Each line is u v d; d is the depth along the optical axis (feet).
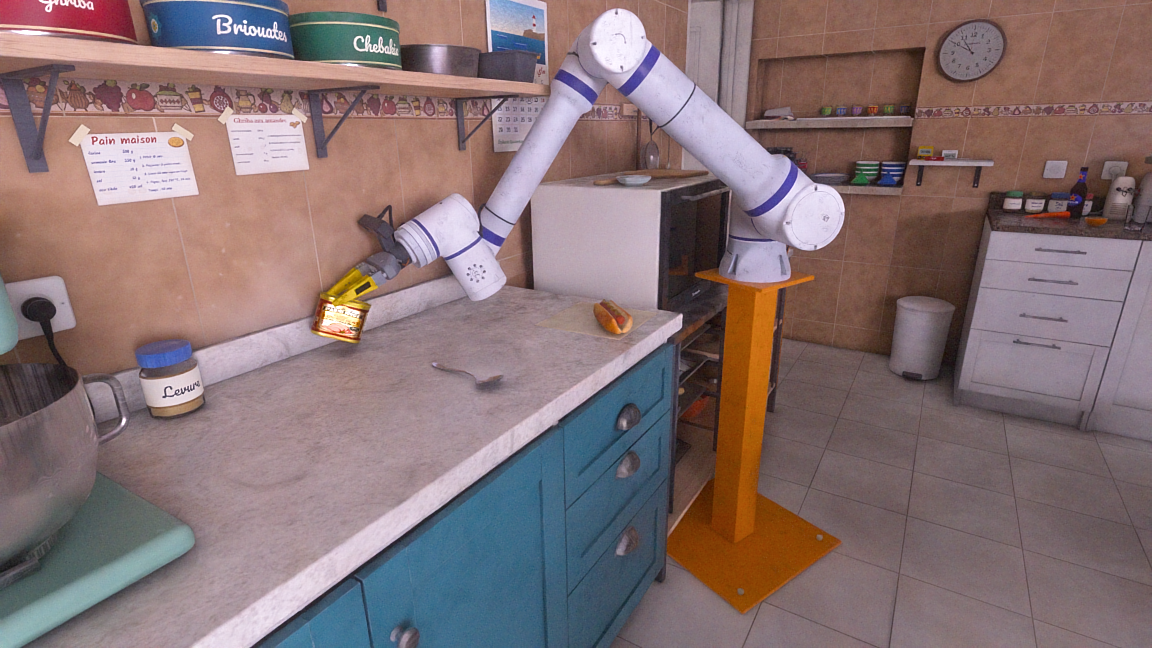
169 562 2.040
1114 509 6.768
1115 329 7.985
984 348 8.844
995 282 8.519
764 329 5.569
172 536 1.992
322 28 3.196
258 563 2.029
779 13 10.775
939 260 10.487
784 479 7.440
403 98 4.427
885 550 6.170
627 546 4.504
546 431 3.541
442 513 2.723
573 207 5.268
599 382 3.646
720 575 5.803
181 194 3.243
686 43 8.613
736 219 5.251
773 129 11.902
